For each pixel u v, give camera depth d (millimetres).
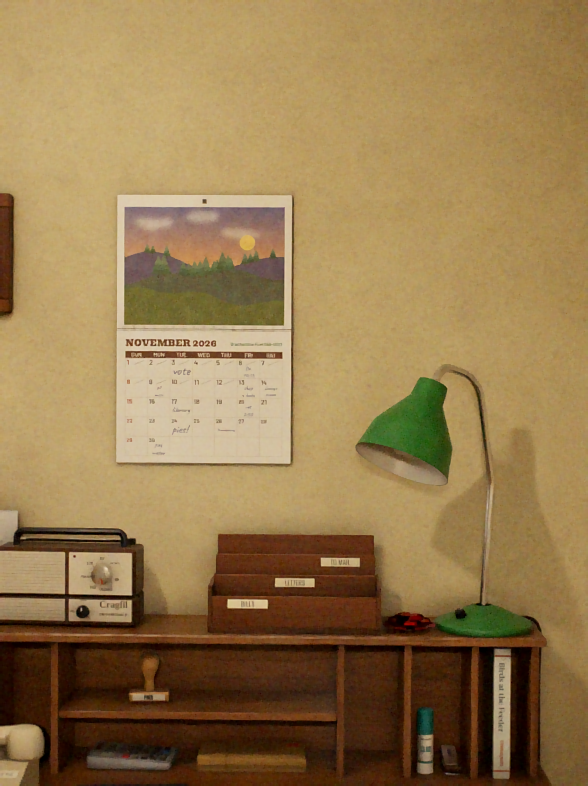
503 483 2074
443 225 2069
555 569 2074
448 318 2071
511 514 2074
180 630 1955
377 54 2067
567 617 2075
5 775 1759
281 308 2070
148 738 2084
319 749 2079
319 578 1975
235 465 2082
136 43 2074
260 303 2071
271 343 2070
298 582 1975
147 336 2074
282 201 2067
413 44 2065
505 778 1936
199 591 2087
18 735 1802
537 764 1929
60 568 1978
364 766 1991
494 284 2069
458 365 2072
